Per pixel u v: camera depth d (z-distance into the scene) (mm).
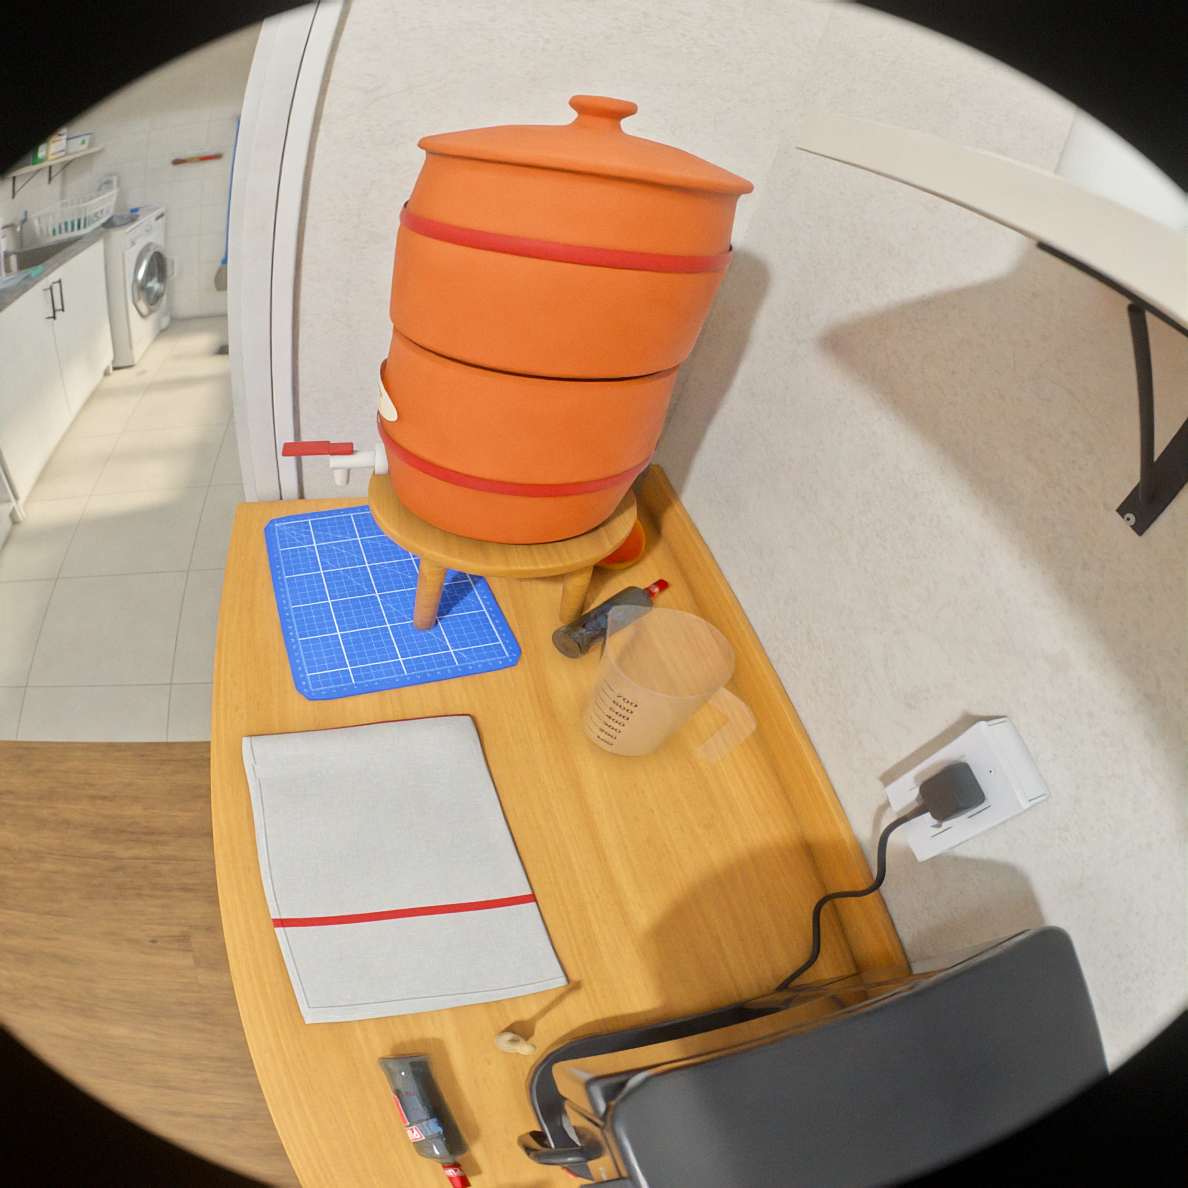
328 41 323
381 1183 279
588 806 589
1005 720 388
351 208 515
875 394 495
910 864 474
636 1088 181
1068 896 317
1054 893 330
